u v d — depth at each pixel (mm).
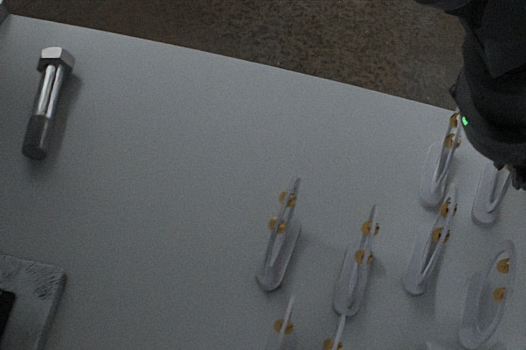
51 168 550
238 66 629
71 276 489
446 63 1885
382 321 477
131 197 535
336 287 491
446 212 453
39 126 545
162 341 462
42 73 581
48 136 549
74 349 454
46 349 452
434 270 504
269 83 617
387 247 516
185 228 520
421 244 508
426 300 488
